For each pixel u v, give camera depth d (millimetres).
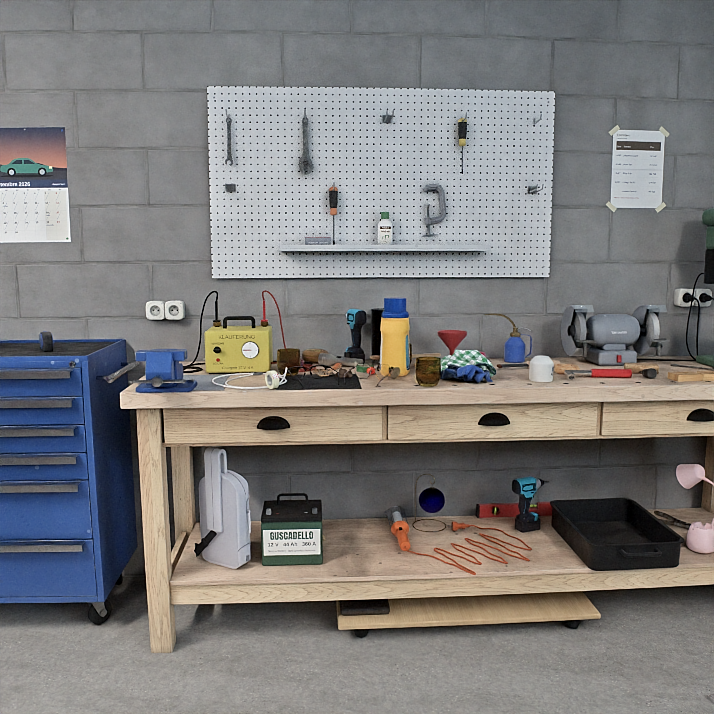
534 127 2593
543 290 2714
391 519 2701
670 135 2653
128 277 2606
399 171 2587
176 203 2577
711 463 2777
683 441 2847
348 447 2760
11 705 1946
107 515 2369
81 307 2612
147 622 2421
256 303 2652
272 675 2114
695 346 2788
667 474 2864
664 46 2600
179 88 2515
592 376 2294
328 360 2535
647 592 2626
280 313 2663
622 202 2680
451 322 2710
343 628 2274
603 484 2852
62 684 2053
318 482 2774
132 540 2689
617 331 2519
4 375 2144
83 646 2262
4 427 2194
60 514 2256
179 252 2605
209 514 2292
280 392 2079
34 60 2468
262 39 2508
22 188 2532
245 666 2161
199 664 2170
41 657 2193
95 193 2553
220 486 2261
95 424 2256
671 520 2685
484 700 1988
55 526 2261
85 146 2525
